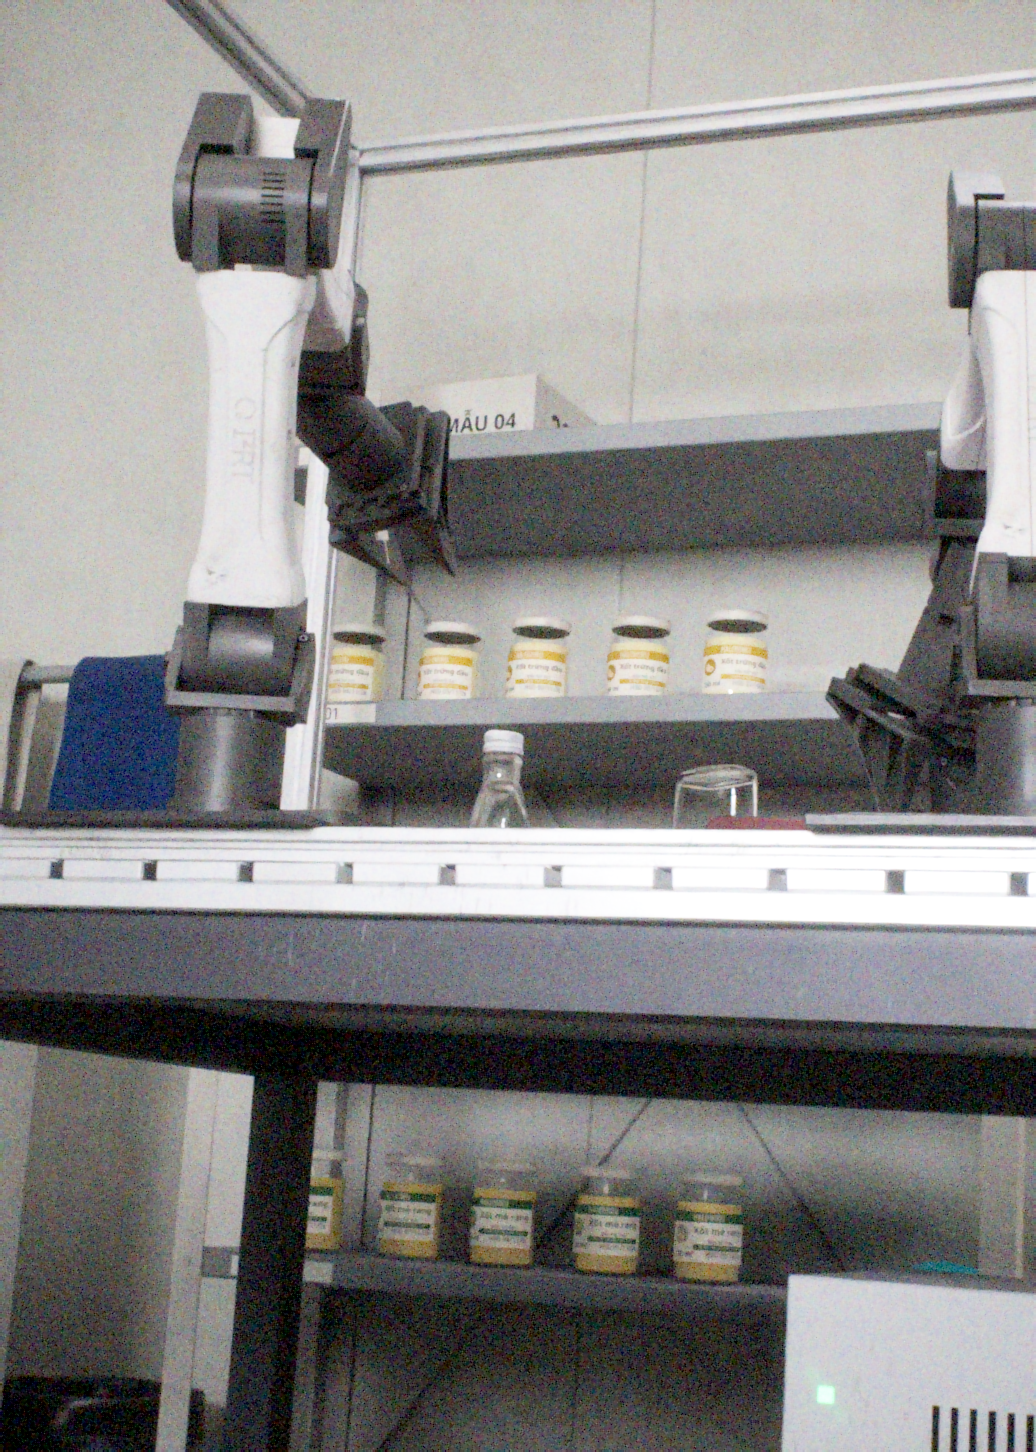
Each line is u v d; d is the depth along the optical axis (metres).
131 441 3.264
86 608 3.239
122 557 3.233
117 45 3.405
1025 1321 1.268
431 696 2.677
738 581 2.883
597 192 3.062
